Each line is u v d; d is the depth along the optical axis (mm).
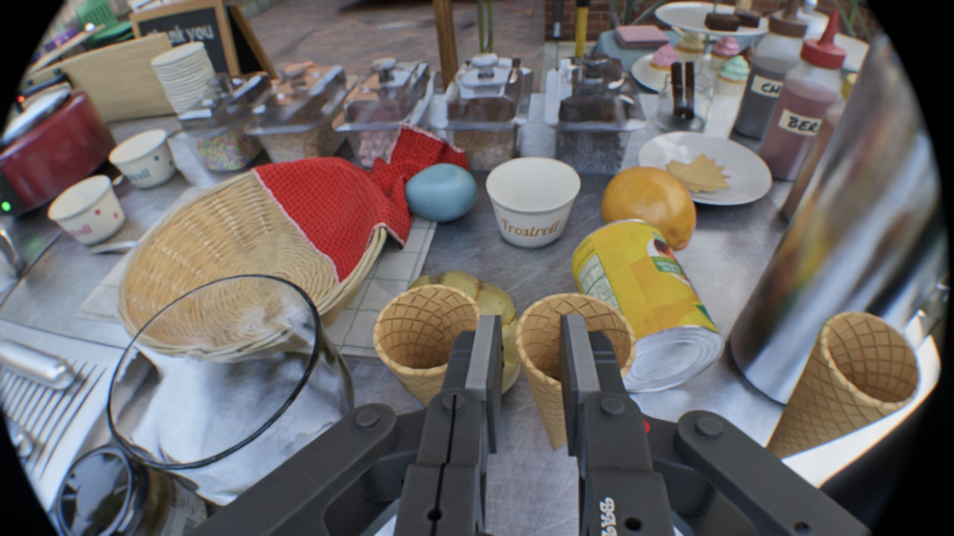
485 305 249
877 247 174
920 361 274
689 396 286
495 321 125
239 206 433
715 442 76
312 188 421
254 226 443
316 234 410
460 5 4455
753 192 412
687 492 80
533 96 645
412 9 4532
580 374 100
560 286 369
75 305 411
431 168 416
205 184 556
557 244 407
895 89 141
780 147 427
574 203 449
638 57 1014
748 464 71
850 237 185
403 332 202
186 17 1500
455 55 985
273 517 69
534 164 419
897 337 152
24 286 446
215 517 69
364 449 83
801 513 60
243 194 433
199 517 240
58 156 550
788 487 65
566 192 409
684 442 78
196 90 611
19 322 402
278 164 430
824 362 151
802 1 2688
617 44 1091
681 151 488
